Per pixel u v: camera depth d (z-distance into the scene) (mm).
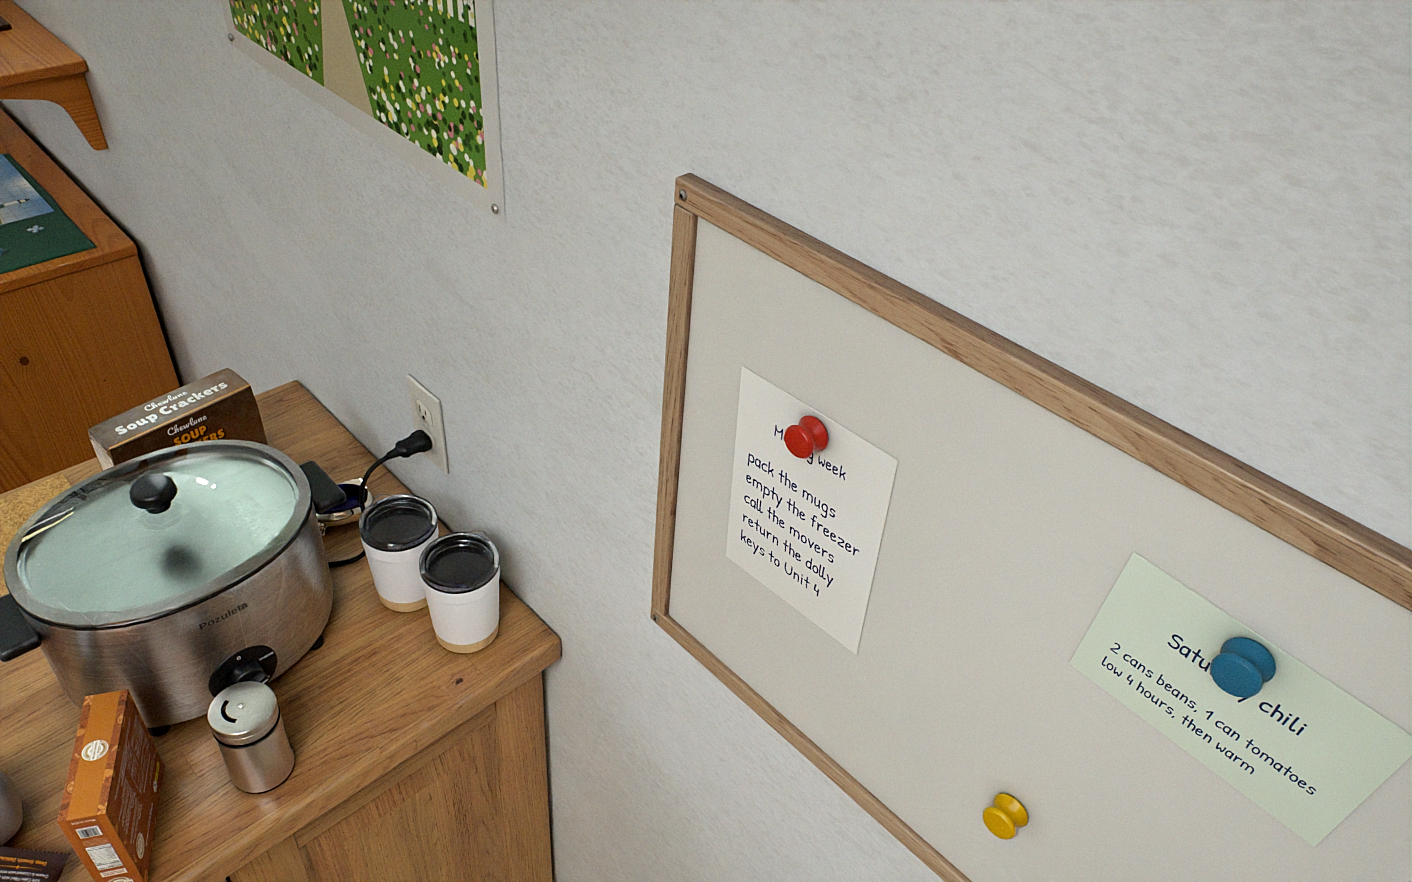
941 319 572
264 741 974
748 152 652
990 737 692
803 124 609
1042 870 709
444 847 1312
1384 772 489
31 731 1055
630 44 692
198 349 1937
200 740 1060
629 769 1213
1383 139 396
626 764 1213
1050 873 704
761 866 1057
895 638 725
